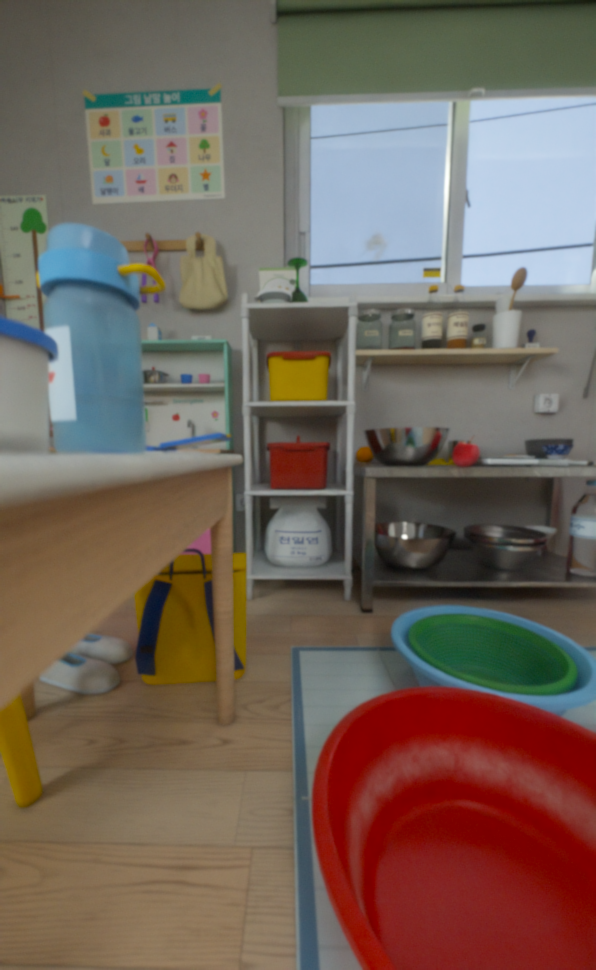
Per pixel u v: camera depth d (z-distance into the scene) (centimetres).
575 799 44.9
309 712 69.6
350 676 80.8
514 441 149.0
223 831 48.0
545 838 45.9
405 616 83.8
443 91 132.4
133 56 135.1
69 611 18.3
